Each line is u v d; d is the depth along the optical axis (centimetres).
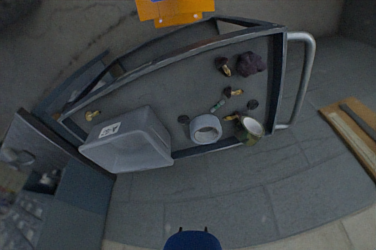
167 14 30.0
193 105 40.6
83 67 66.5
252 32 21.6
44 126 37.8
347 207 20.5
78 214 39.6
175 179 55.8
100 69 87.8
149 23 83.2
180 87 35.9
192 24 68.8
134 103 39.2
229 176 47.3
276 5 68.3
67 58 93.1
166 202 49.8
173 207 47.2
